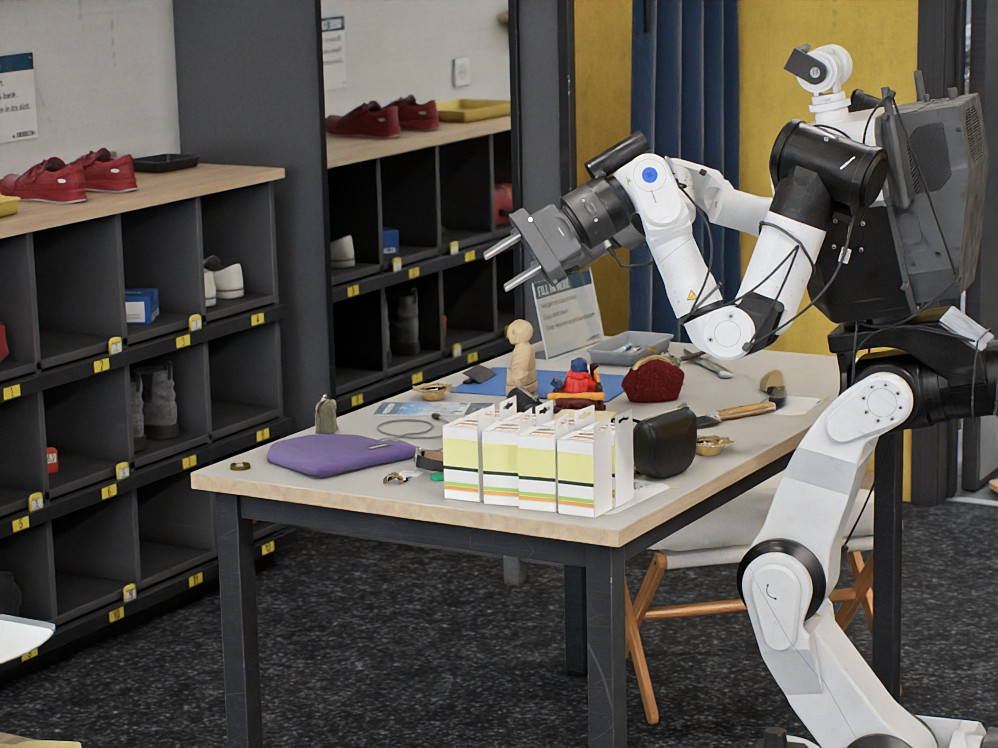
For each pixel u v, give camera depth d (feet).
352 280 18.918
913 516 20.412
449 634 17.566
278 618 18.039
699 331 11.179
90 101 18.653
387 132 18.472
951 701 15.929
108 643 17.549
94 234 17.251
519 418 11.831
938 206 11.385
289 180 19.106
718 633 17.443
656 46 19.604
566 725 15.653
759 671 16.606
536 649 17.183
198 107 19.427
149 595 17.722
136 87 19.133
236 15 19.051
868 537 15.755
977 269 20.694
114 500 17.660
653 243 11.218
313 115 18.862
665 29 19.567
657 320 20.086
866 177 10.896
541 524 11.688
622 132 21.615
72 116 18.482
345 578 19.016
